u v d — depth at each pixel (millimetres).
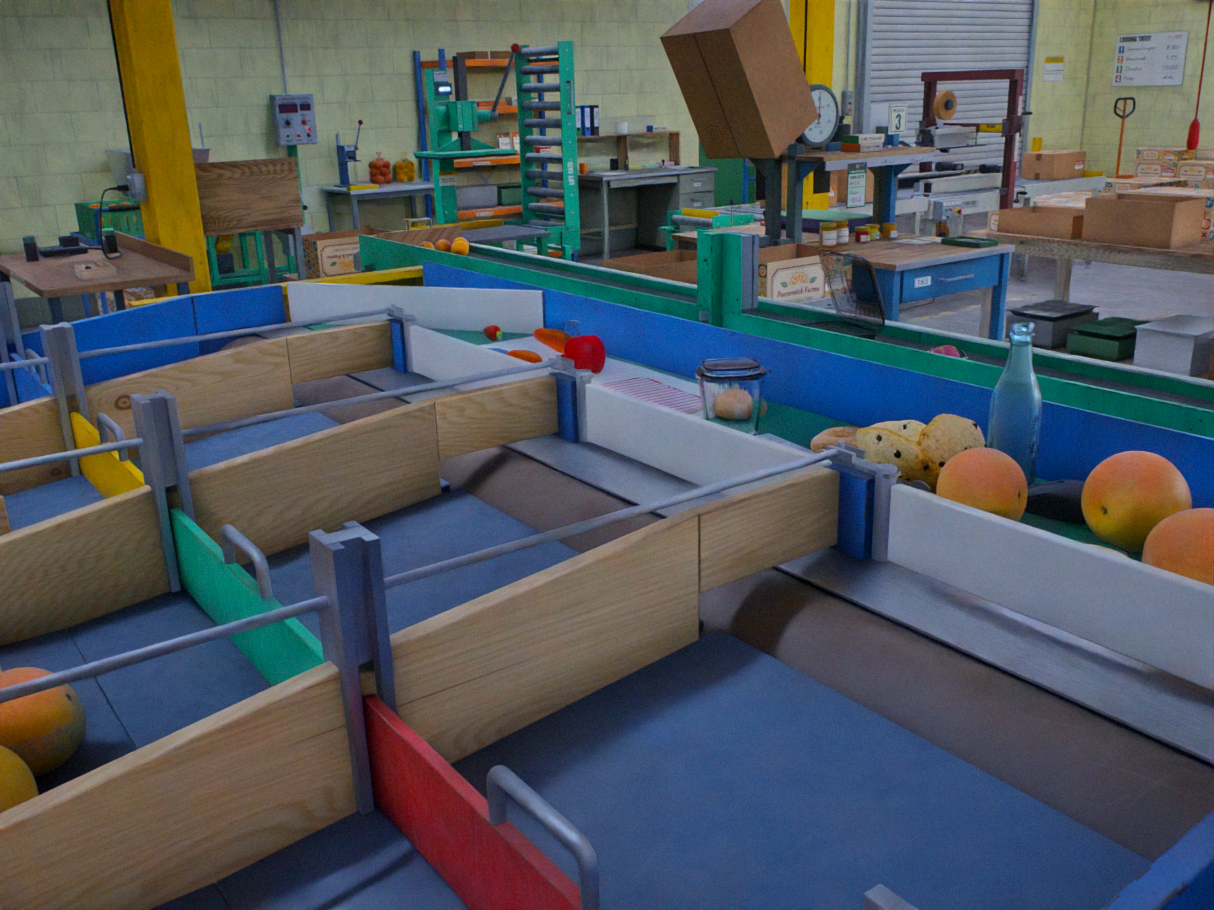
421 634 946
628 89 10291
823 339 2794
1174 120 13575
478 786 959
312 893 860
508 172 9767
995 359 2877
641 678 1087
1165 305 7494
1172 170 11084
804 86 3933
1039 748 906
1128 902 596
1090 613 1005
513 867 741
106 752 1063
